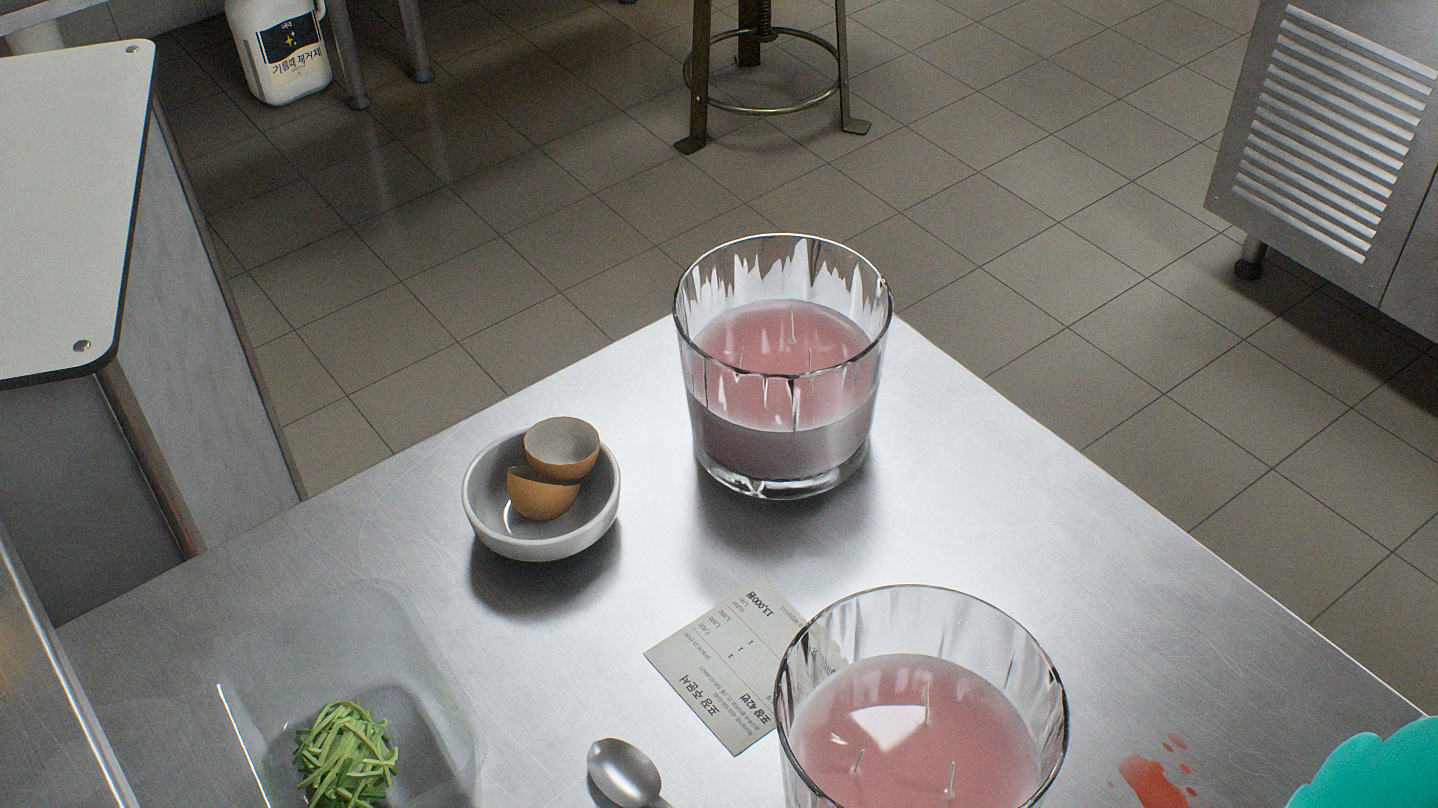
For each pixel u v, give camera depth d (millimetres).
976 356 2111
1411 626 1723
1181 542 758
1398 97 1772
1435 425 1979
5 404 880
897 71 2726
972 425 828
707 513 782
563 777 661
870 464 807
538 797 654
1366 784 557
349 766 630
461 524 780
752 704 688
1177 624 718
